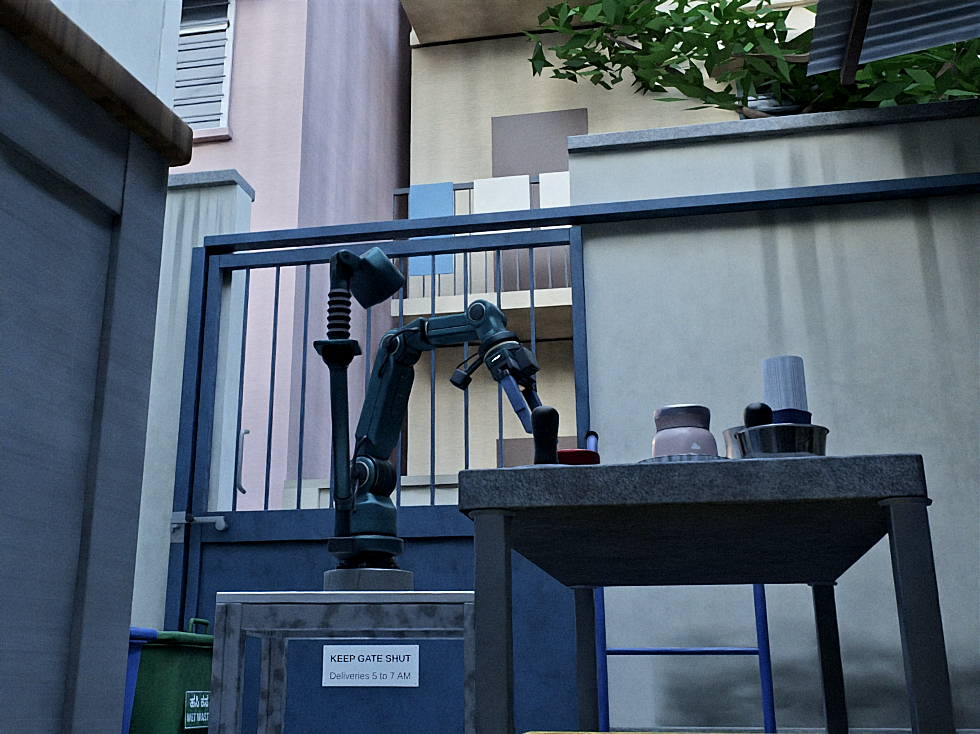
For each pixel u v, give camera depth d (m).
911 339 3.568
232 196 4.260
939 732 1.190
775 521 1.446
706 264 3.786
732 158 3.882
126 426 0.674
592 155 3.997
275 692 2.038
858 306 3.635
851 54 3.686
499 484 1.371
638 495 1.332
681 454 1.414
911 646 1.221
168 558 3.870
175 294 4.182
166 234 4.270
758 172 3.846
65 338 0.635
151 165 0.730
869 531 1.535
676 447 1.572
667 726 3.372
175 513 3.819
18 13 0.594
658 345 3.735
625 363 3.740
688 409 1.590
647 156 3.951
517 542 1.661
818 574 2.105
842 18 3.571
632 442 3.655
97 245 0.674
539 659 3.458
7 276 0.592
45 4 0.617
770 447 1.379
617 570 2.046
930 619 1.225
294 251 4.051
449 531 3.621
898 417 3.503
